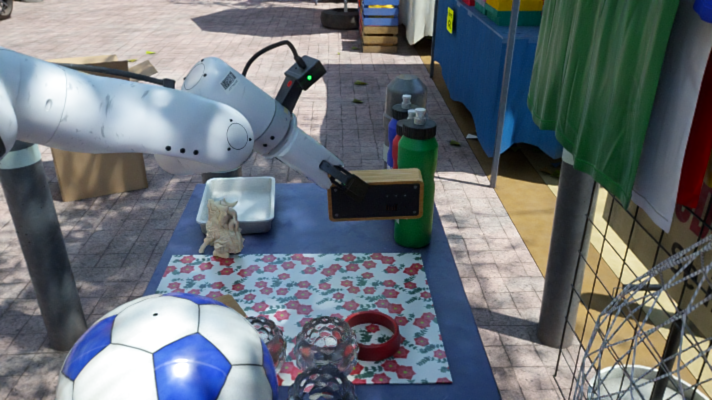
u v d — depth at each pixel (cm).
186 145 64.7
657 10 78.9
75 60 313.6
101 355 53.8
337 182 88.4
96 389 52.2
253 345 59.6
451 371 84.2
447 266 108.4
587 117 98.7
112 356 53.4
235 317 61.1
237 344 57.6
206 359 54.4
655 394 142.9
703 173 85.2
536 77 124.7
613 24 91.1
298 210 127.4
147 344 53.8
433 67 519.6
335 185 88.8
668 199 86.2
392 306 97.1
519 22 330.5
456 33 416.6
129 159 308.0
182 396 52.2
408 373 83.4
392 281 103.5
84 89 61.3
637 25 84.0
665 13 76.9
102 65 279.9
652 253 117.2
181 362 53.4
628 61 86.3
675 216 109.4
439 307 97.4
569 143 107.4
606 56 93.1
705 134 84.1
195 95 66.3
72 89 60.3
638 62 83.9
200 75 74.1
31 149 174.5
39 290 192.4
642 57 82.8
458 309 97.0
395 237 115.2
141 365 52.6
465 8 388.6
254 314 94.8
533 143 326.5
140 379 52.0
